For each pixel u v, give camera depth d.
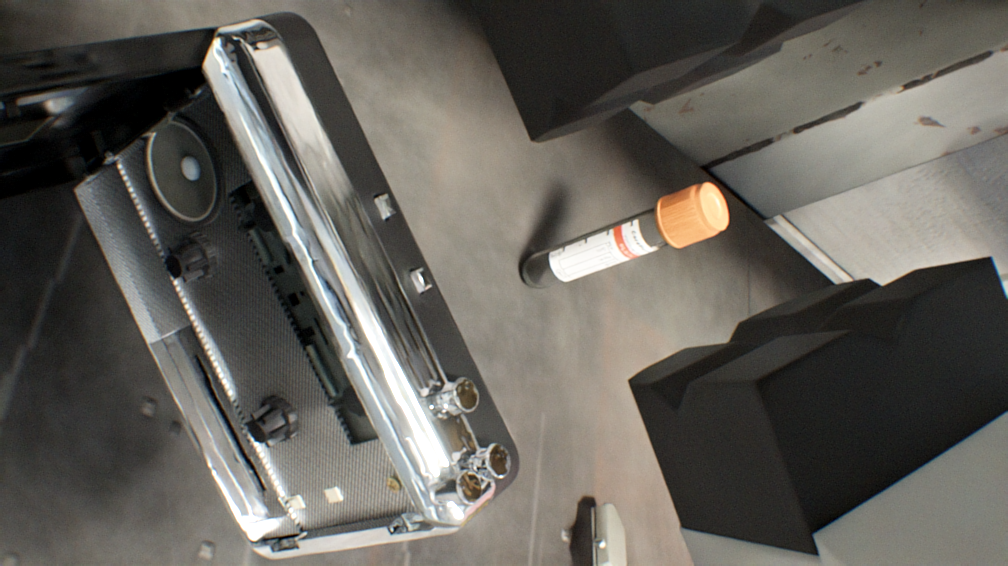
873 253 0.726
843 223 0.698
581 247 0.351
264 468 0.252
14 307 0.234
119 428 0.245
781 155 0.493
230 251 0.233
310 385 0.233
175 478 0.252
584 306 0.395
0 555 0.214
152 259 0.249
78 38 0.267
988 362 0.054
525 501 0.341
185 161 0.233
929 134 0.466
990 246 0.701
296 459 0.245
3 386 0.226
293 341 0.231
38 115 0.207
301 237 0.202
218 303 0.242
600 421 0.383
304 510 0.251
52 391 0.235
